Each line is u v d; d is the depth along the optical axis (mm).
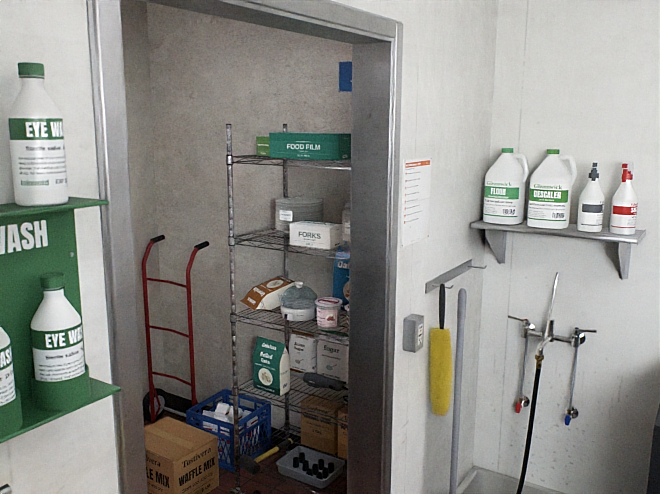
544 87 2468
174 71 3525
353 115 1885
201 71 3417
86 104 970
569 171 2468
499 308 2715
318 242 2628
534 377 2680
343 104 2971
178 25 3454
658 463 1791
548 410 2670
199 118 3480
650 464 1804
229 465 3270
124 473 1103
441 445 2514
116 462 1099
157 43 3562
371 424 2032
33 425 853
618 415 2517
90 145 984
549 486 2722
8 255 883
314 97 3052
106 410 1067
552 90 2454
